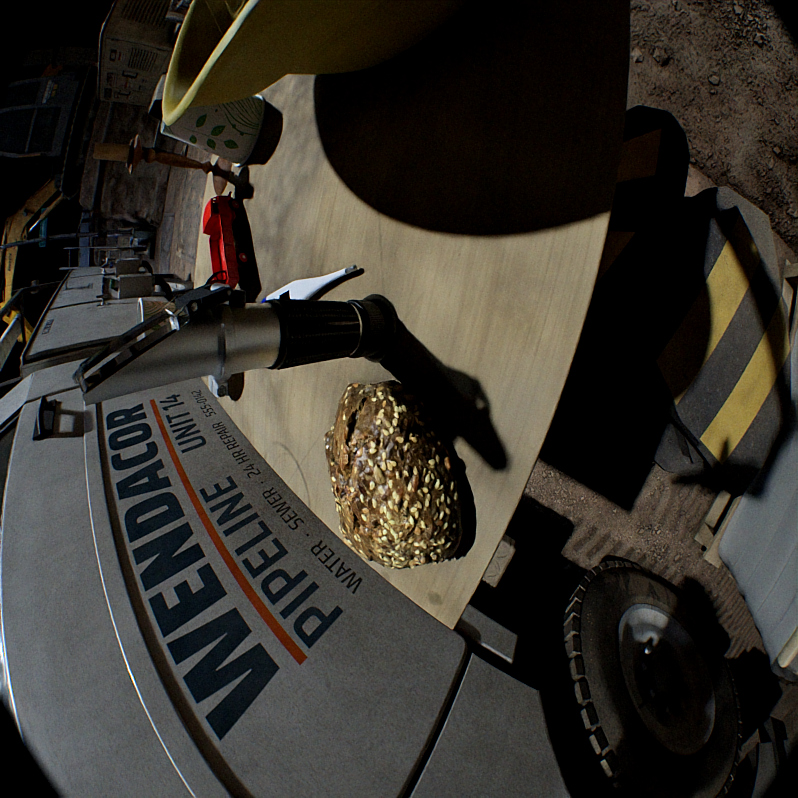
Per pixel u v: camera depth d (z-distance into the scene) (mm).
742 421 331
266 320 101
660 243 303
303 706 277
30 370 373
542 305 133
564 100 103
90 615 176
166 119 82
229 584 382
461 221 146
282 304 110
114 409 536
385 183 165
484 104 125
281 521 546
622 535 764
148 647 217
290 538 520
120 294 1132
